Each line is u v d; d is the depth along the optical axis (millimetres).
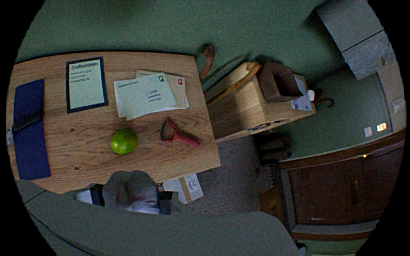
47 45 283
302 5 401
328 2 356
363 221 985
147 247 54
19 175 193
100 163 347
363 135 1028
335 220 1339
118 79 429
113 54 437
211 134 544
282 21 490
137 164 397
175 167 449
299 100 942
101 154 355
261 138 1836
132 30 399
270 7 415
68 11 232
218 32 512
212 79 892
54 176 268
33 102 267
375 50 322
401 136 630
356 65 465
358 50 327
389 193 753
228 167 1491
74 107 341
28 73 263
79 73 366
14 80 223
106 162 356
